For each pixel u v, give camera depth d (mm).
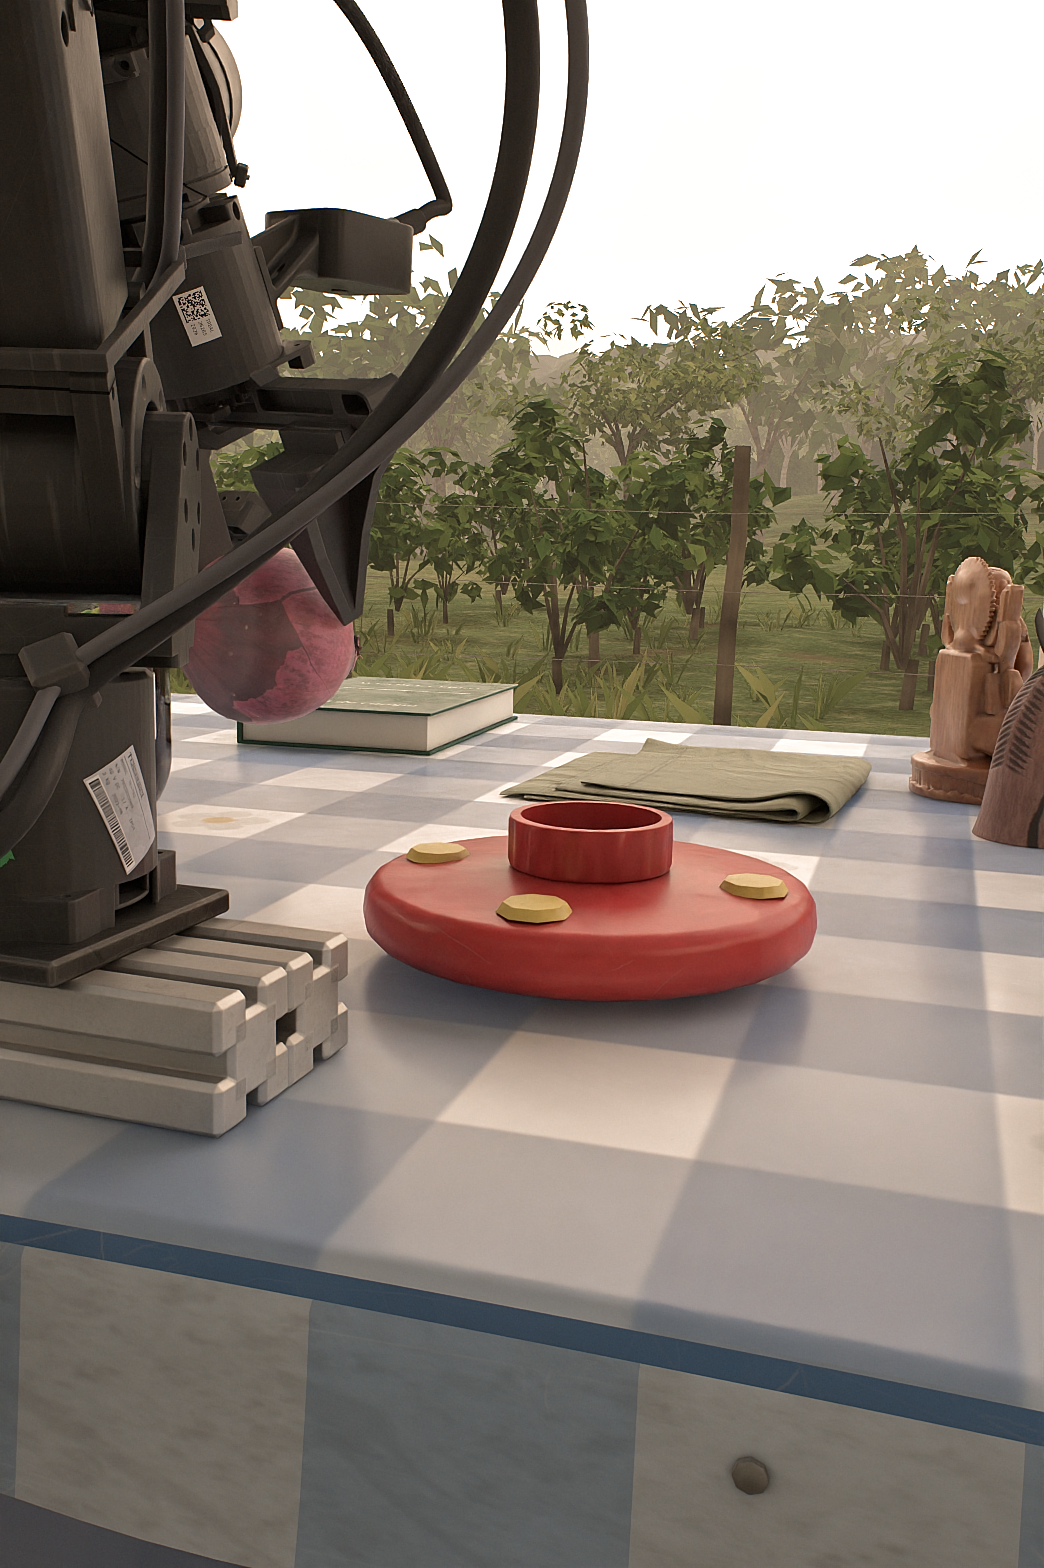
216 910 350
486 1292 237
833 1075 335
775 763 774
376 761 804
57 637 297
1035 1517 211
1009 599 686
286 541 289
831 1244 253
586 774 741
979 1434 214
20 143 269
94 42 293
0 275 284
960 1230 260
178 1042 289
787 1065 340
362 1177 275
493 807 670
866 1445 218
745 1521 224
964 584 714
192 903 341
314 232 518
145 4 474
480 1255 246
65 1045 306
